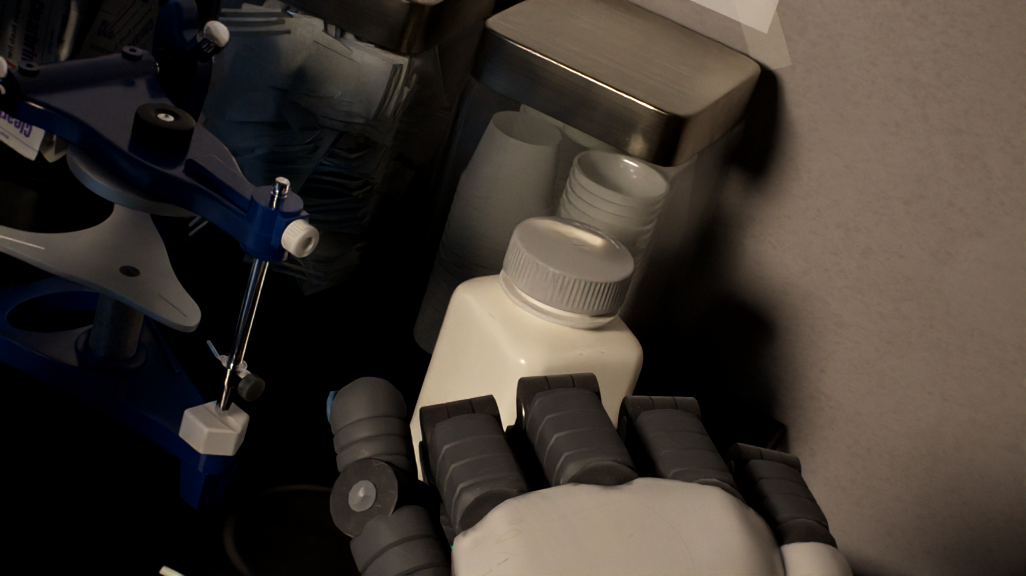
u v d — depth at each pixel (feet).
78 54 3.509
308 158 3.348
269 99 3.340
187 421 2.864
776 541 2.001
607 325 2.979
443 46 3.622
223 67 3.806
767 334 3.559
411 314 3.546
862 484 3.578
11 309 3.026
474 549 1.948
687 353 3.628
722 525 1.956
